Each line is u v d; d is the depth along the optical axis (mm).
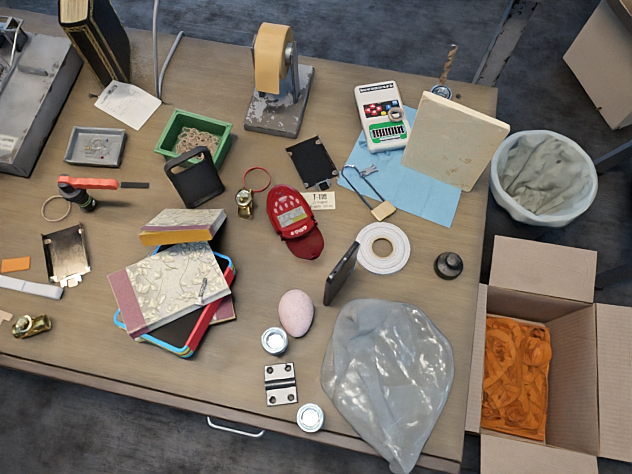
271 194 882
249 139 955
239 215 876
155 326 746
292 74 876
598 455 1193
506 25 879
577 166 1451
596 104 1901
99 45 868
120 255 872
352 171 923
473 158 804
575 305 1362
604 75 1817
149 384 790
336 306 831
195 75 1014
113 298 844
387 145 908
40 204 912
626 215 1741
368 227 872
